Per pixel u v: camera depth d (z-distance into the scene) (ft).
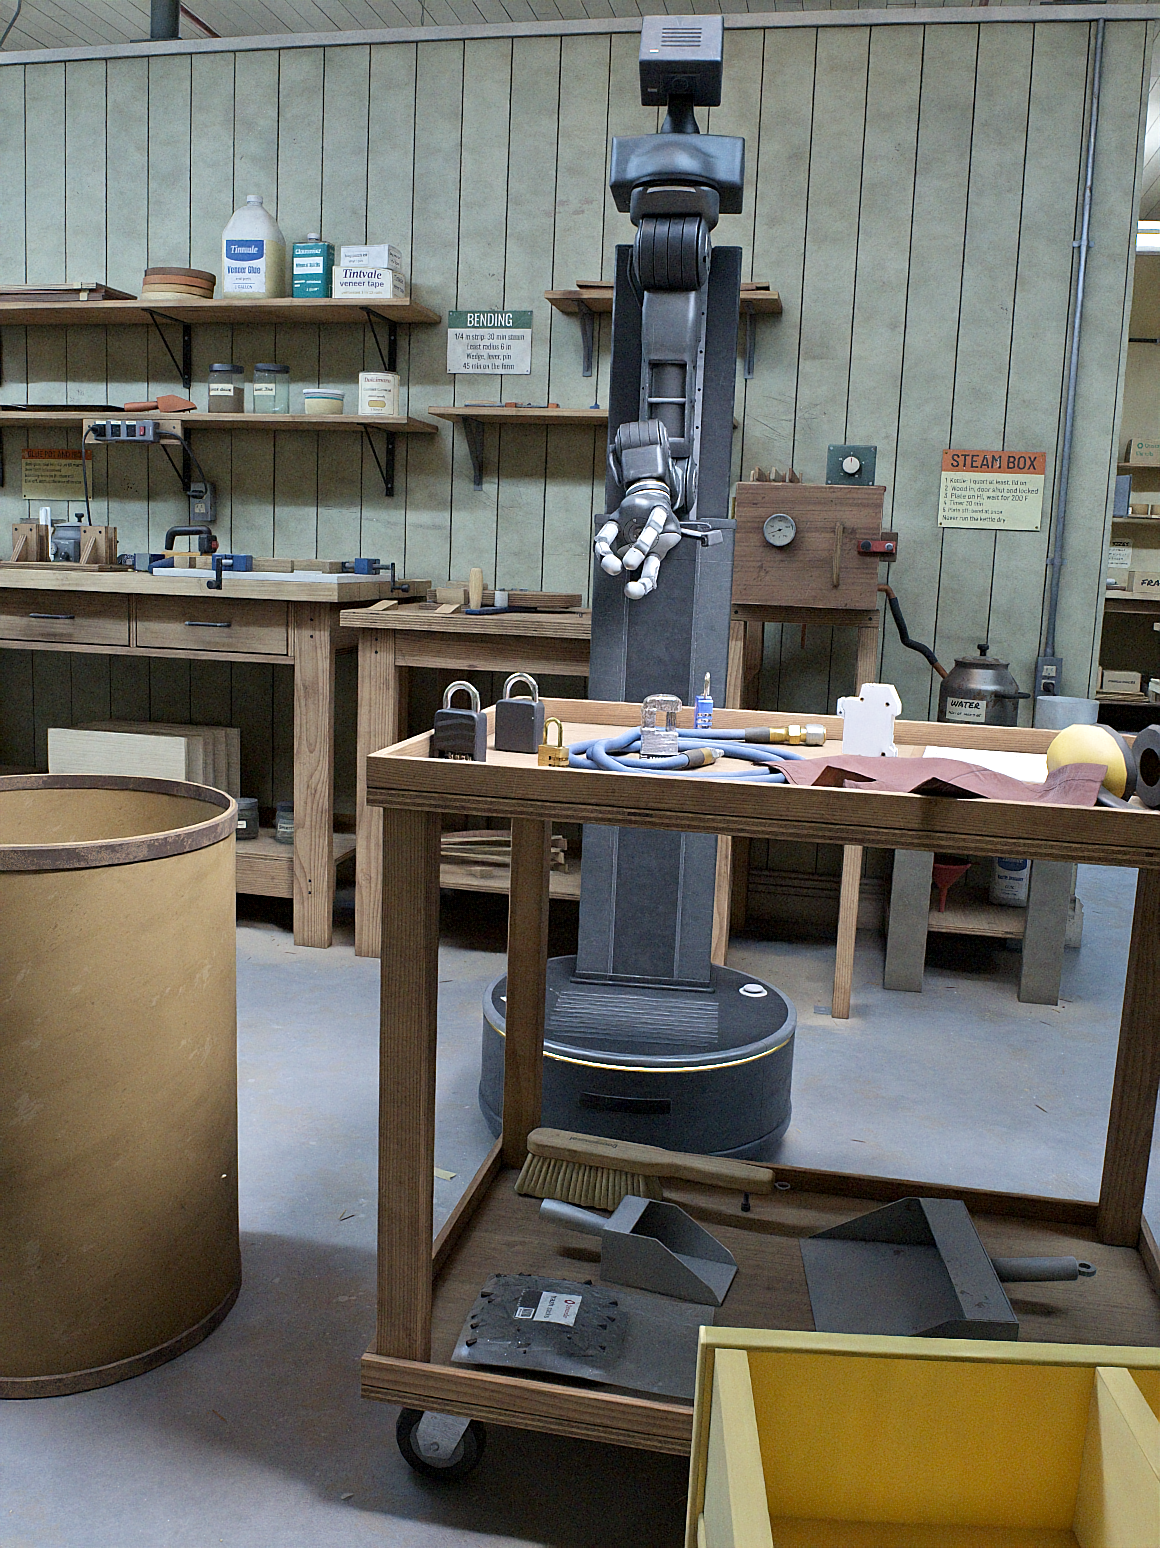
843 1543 2.408
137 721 11.909
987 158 10.736
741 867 11.493
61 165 12.402
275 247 11.445
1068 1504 2.445
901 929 10.037
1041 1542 2.420
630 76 11.218
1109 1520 2.280
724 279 6.840
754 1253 5.226
